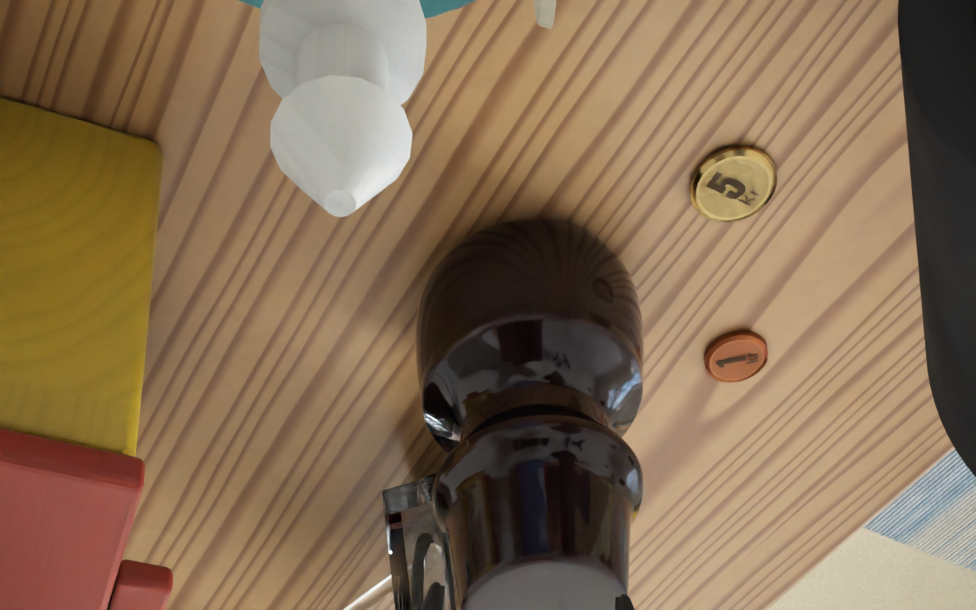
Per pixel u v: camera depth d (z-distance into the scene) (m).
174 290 0.408
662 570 0.522
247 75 0.355
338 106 0.171
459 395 0.386
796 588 2.192
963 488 2.012
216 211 0.387
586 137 0.374
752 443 0.470
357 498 0.483
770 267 0.411
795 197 0.392
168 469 0.467
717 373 0.441
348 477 0.474
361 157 0.172
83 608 0.352
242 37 0.347
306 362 0.433
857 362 0.443
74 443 0.321
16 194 0.344
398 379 0.440
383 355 0.432
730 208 0.391
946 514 2.056
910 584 2.196
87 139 0.359
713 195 0.387
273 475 0.472
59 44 0.347
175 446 0.459
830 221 0.399
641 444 0.468
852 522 0.505
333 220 0.391
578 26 0.348
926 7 0.199
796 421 0.463
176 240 0.394
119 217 0.352
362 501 0.484
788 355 0.439
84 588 0.346
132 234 0.351
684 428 0.463
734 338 0.430
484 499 0.362
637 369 0.390
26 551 0.334
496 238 0.386
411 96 0.362
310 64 0.177
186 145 0.370
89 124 0.362
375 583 0.521
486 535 0.359
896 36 0.355
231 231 0.393
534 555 0.351
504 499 0.359
